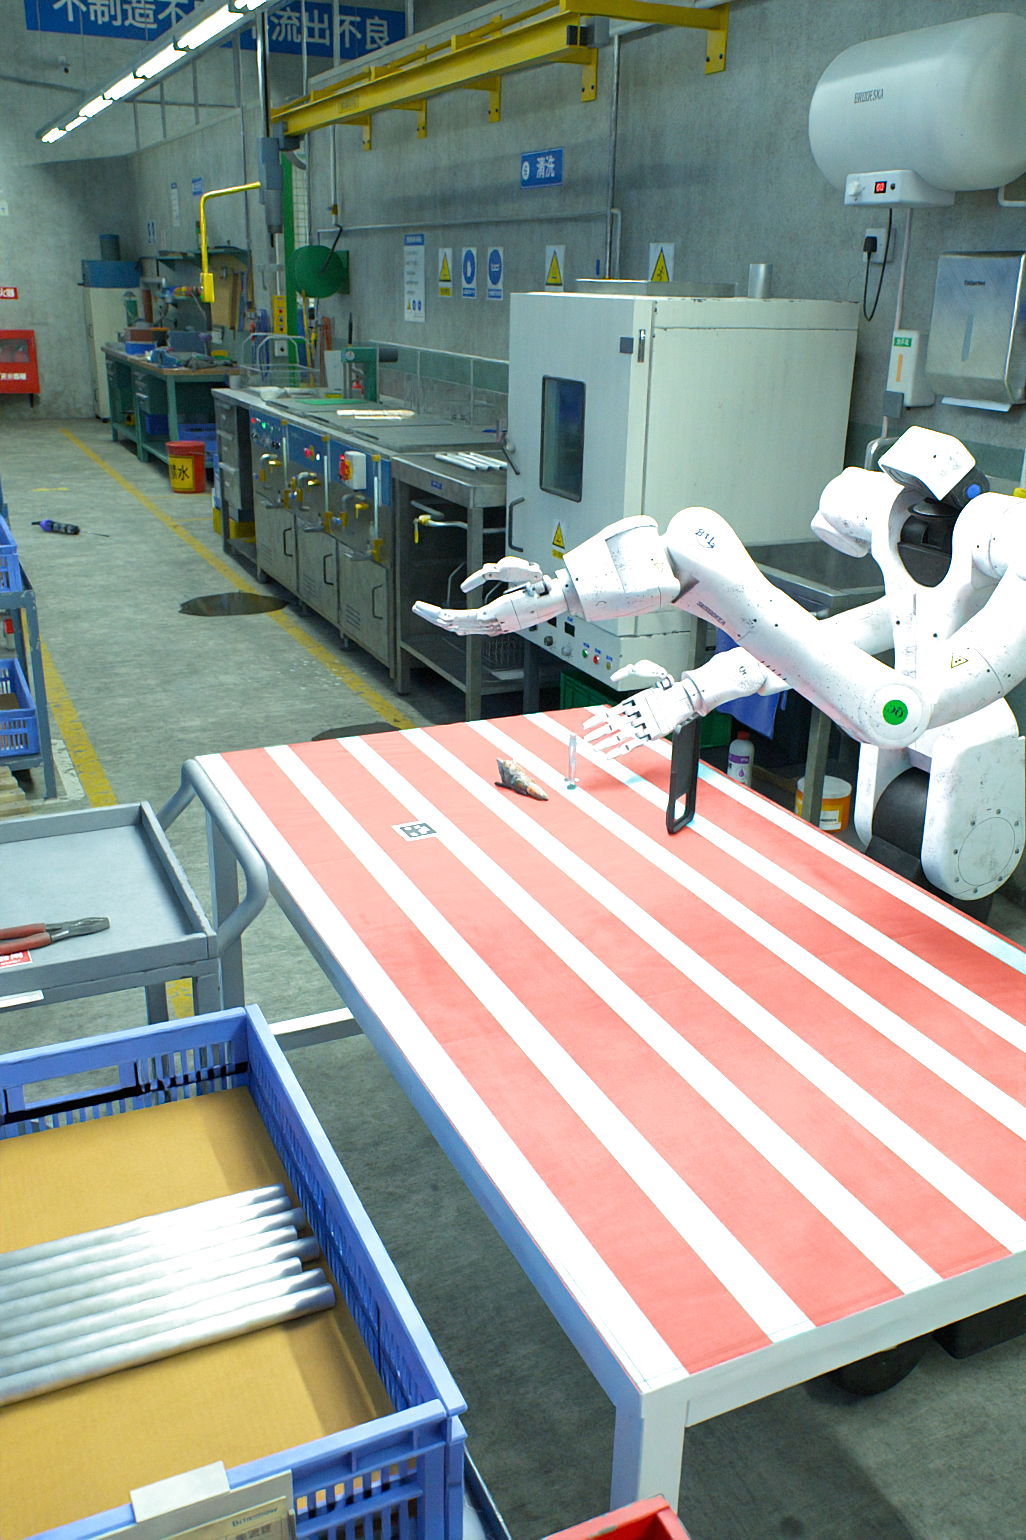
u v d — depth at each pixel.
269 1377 1.064
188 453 9.422
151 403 10.445
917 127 2.906
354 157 7.332
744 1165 1.216
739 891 1.763
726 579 1.502
